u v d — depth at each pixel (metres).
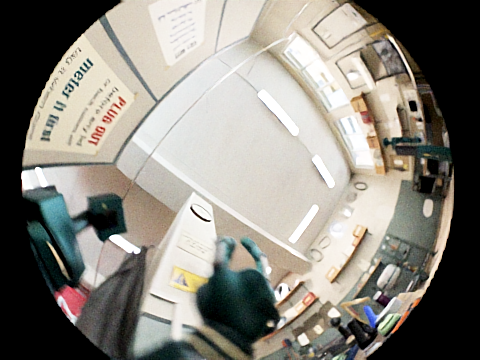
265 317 0.074
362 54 0.799
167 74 0.525
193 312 0.290
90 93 0.212
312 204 3.057
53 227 0.063
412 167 1.347
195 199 1.526
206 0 0.193
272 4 0.844
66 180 1.278
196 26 0.336
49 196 0.070
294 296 2.592
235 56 1.905
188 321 0.247
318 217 3.234
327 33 0.871
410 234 1.117
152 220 2.015
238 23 0.483
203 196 1.780
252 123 2.254
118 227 0.255
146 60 0.333
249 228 2.088
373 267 1.484
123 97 0.386
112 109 0.374
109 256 1.793
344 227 2.797
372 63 0.822
